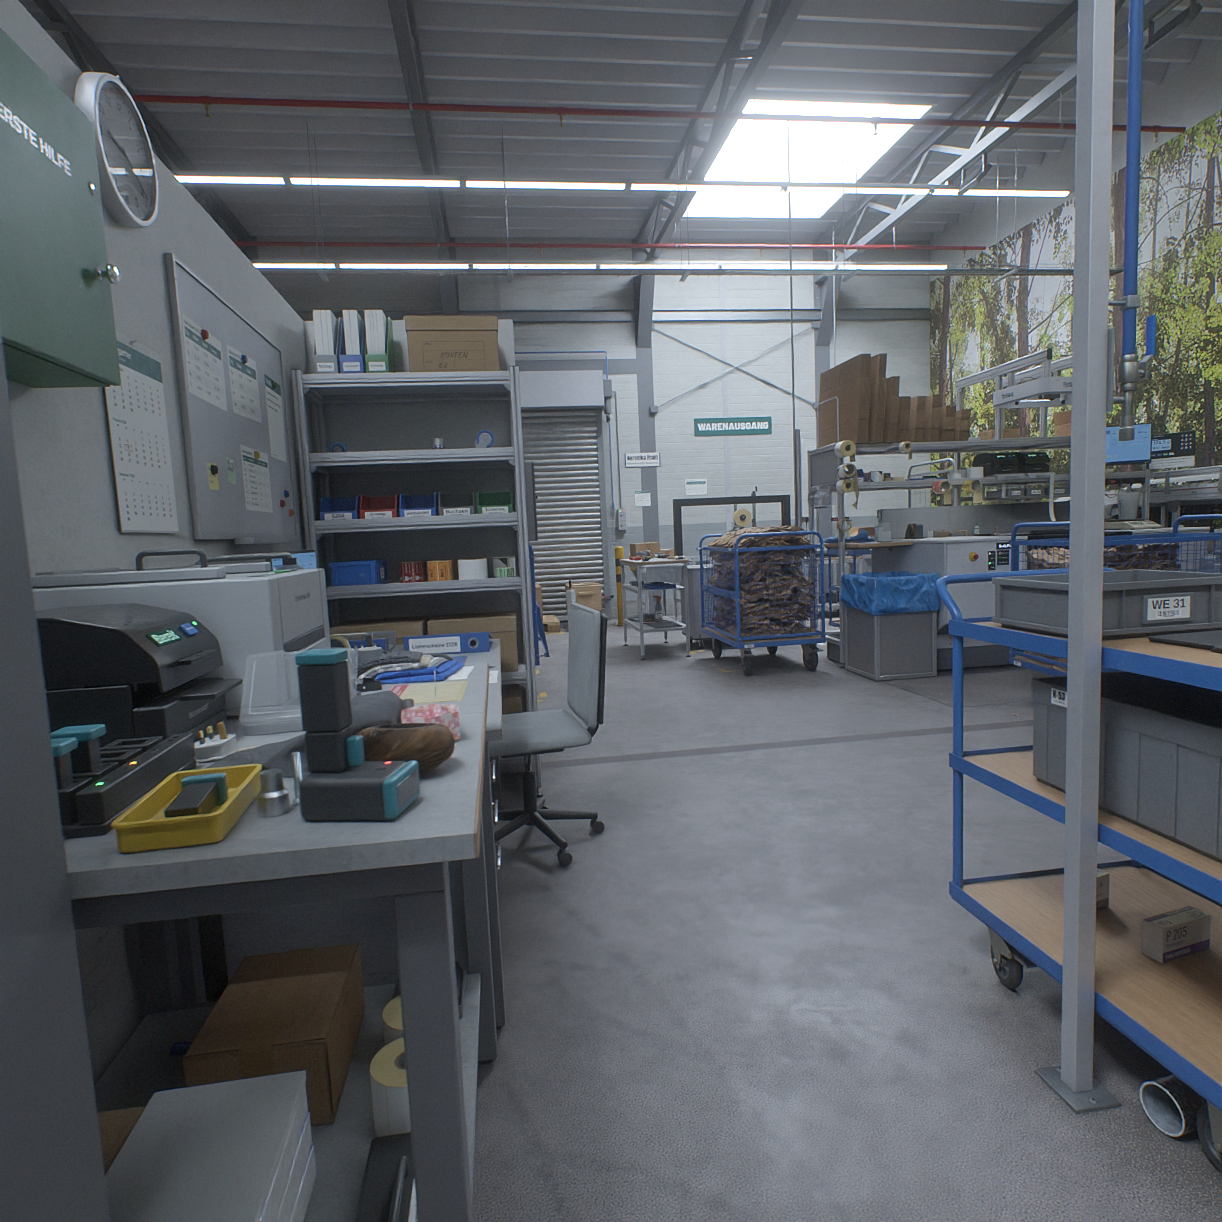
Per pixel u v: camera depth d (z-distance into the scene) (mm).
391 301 9661
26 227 1133
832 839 2838
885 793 3291
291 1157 1050
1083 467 1414
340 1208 1100
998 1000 1851
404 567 3482
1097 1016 1776
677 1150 1448
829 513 10747
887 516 6483
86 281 1296
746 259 10248
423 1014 744
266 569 1514
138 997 1629
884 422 6050
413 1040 745
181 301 2052
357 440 3567
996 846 2714
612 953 2137
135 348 1781
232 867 681
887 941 2133
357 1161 1183
